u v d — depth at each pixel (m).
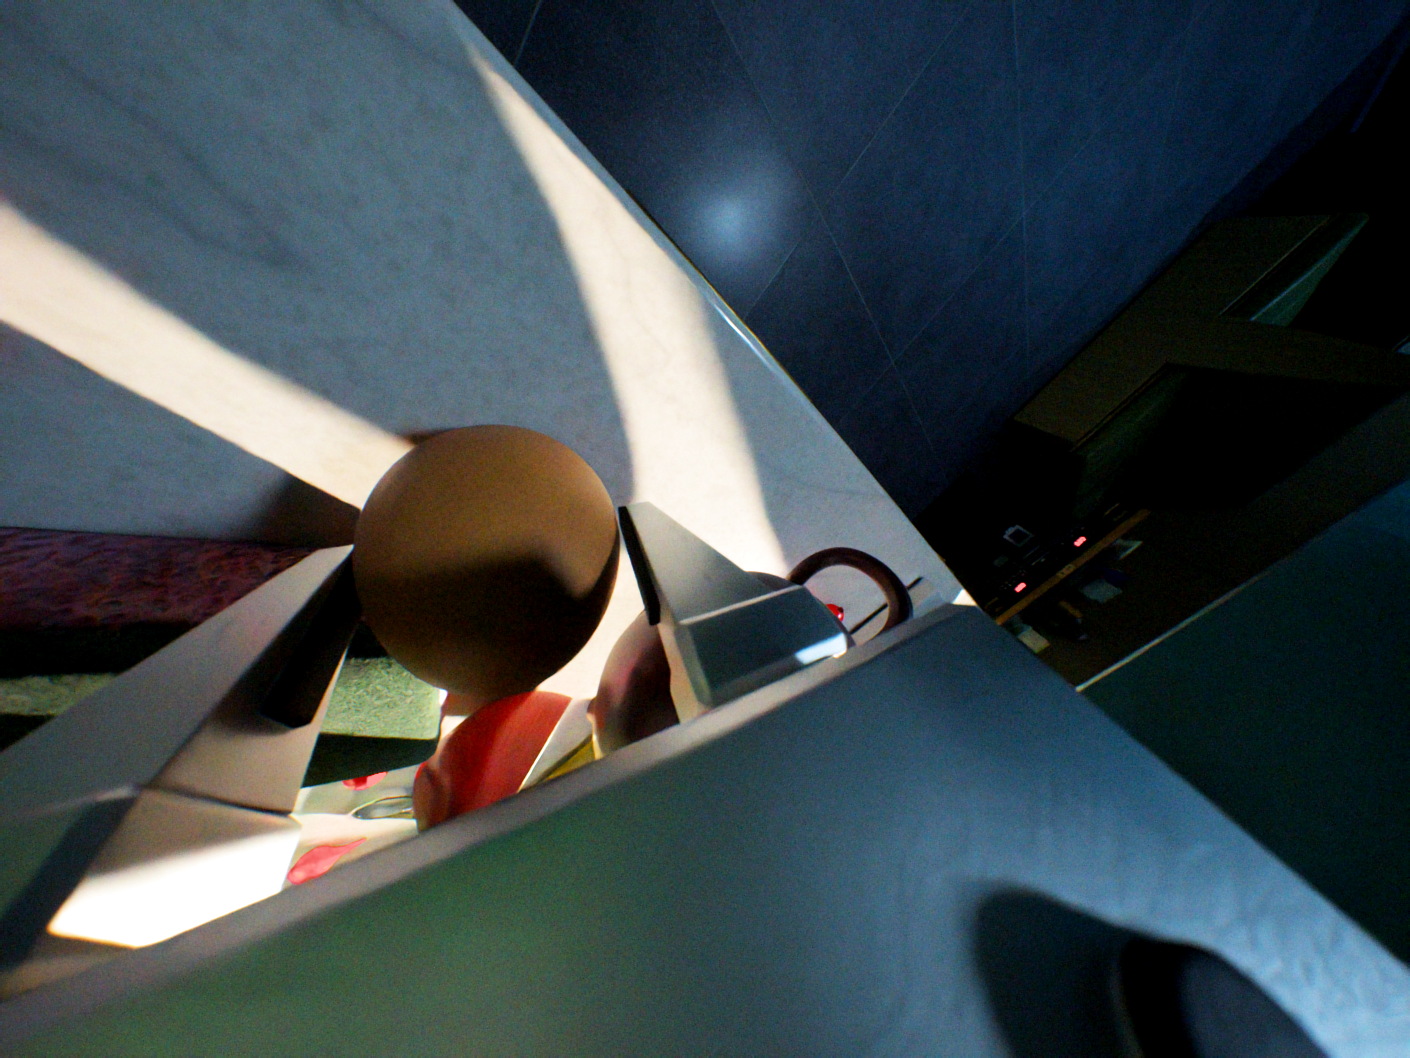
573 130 0.532
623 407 0.080
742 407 0.093
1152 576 1.877
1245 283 1.220
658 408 0.084
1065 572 1.344
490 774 0.100
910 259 0.921
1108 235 1.155
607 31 0.478
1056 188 0.950
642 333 0.071
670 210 0.652
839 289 0.900
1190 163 1.084
